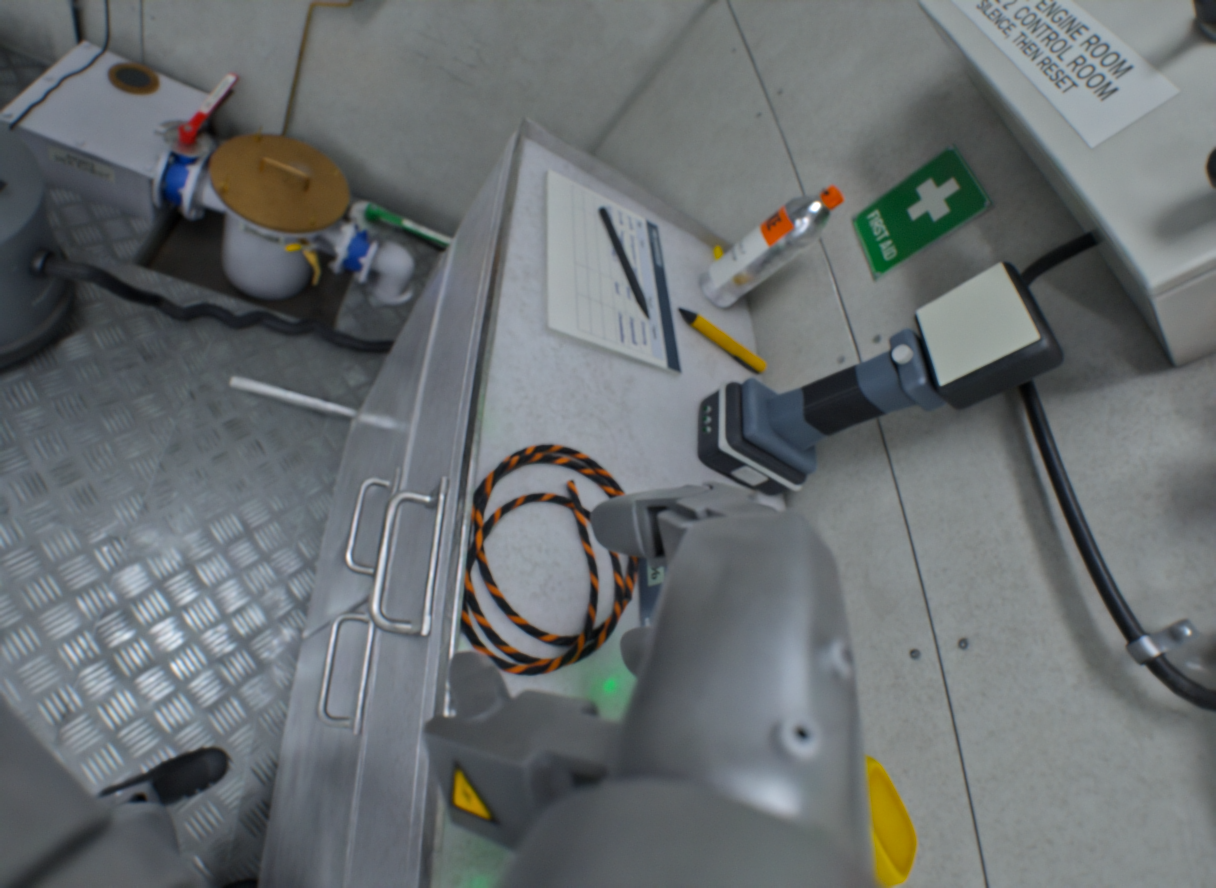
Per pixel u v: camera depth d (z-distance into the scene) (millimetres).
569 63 1191
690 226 667
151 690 788
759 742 69
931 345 380
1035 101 308
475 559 325
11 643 696
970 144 478
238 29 1058
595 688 335
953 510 410
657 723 77
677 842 51
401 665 346
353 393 1252
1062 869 275
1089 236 332
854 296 556
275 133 1299
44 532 779
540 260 480
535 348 431
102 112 965
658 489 195
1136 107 255
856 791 71
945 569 401
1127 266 259
